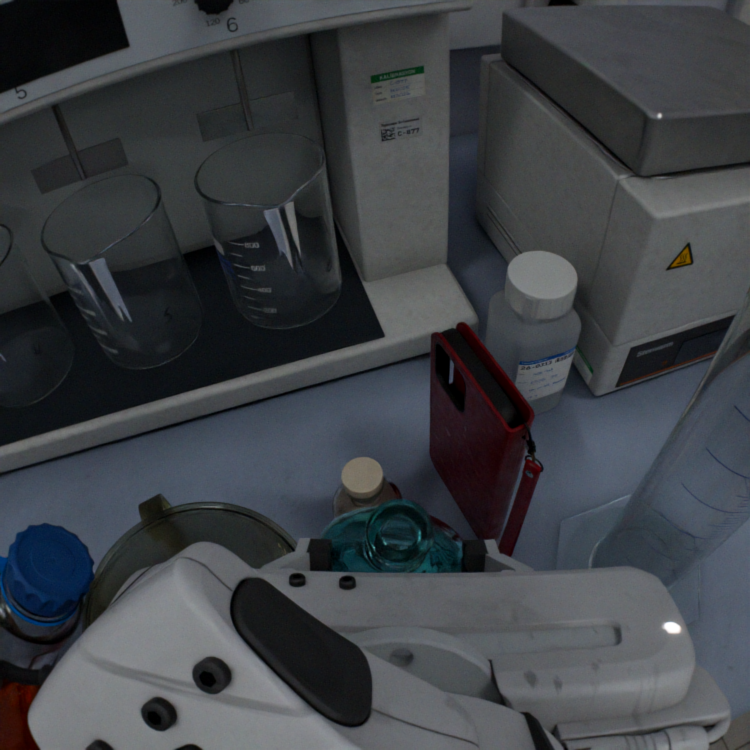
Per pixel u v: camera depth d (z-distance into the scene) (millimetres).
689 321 464
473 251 654
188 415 524
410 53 404
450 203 710
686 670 151
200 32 309
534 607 191
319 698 89
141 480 507
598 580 206
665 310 439
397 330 537
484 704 115
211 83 489
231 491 496
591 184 415
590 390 531
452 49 652
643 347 471
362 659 107
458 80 741
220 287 587
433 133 466
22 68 284
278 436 526
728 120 350
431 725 99
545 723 150
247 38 322
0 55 273
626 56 396
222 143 541
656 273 399
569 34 424
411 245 556
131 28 292
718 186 372
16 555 294
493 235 636
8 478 515
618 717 149
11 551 295
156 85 473
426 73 421
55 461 524
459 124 798
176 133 517
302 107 536
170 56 316
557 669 156
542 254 435
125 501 495
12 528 482
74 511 491
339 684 97
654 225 359
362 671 103
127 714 92
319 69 484
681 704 150
